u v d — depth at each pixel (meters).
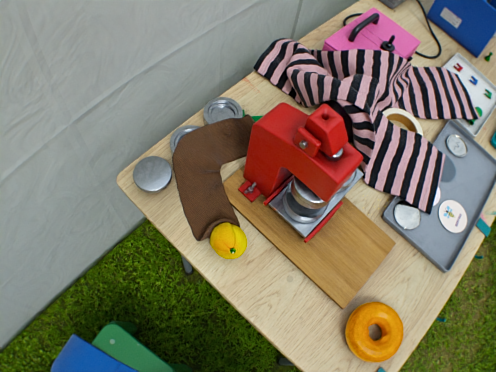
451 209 0.736
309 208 0.599
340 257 0.663
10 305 0.945
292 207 0.634
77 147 0.764
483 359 1.329
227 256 0.620
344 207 0.703
